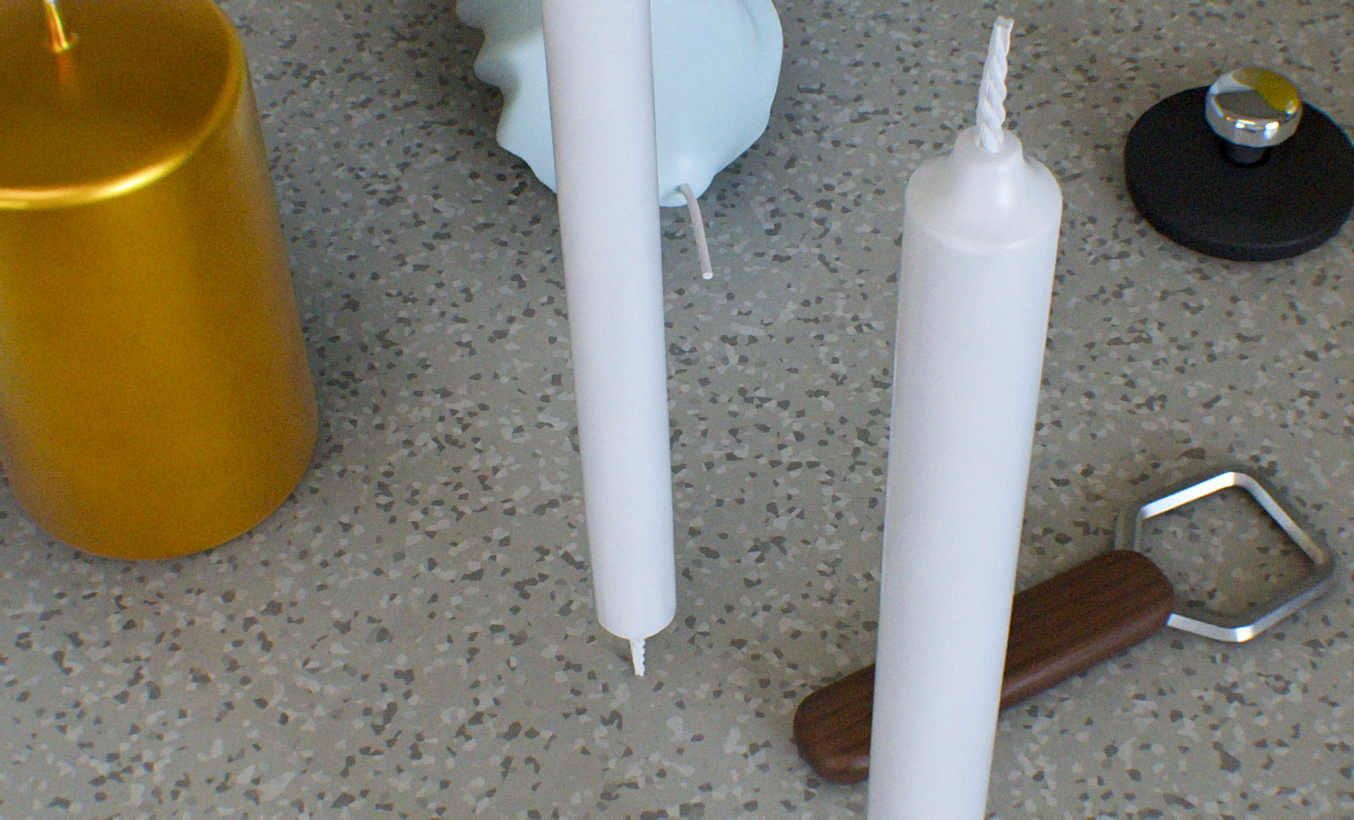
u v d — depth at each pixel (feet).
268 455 1.677
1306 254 1.869
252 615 1.666
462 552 1.698
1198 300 1.839
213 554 1.701
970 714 1.016
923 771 1.045
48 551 1.705
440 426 1.773
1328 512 1.704
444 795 1.569
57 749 1.597
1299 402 1.771
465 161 1.955
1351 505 1.708
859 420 1.769
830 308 1.842
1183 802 1.554
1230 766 1.571
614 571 1.502
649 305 1.335
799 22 2.058
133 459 1.608
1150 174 1.888
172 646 1.650
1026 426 0.891
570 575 1.683
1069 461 1.740
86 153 1.444
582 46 1.187
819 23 2.057
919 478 0.907
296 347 1.676
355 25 2.067
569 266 1.316
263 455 1.671
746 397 1.786
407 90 2.012
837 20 2.059
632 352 1.353
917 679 0.998
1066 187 1.922
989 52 0.778
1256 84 1.849
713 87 1.772
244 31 2.065
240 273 1.558
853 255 1.878
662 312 1.357
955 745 1.030
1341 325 1.820
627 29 1.185
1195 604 1.655
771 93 1.845
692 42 1.763
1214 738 1.585
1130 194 1.904
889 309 1.840
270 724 1.607
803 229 1.897
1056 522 1.704
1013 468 0.903
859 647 1.638
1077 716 1.598
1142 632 1.616
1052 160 1.942
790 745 1.588
